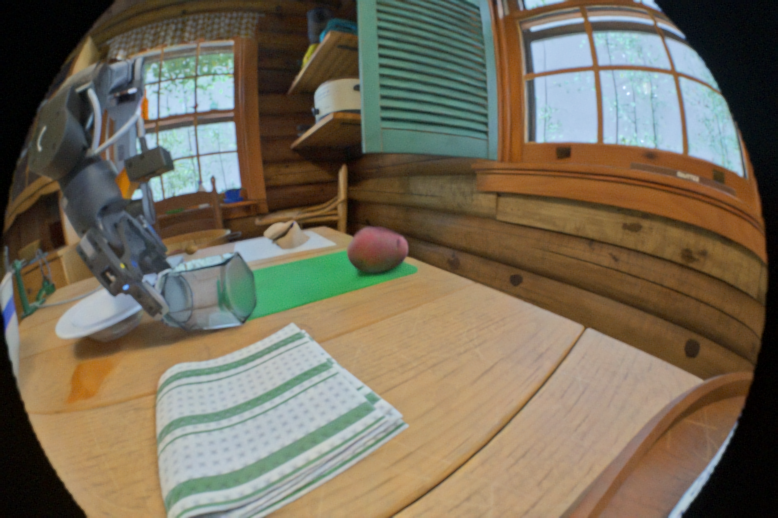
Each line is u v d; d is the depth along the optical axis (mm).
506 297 278
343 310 266
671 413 52
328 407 136
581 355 169
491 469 99
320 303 283
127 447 87
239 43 1019
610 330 510
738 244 172
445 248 1030
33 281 398
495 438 118
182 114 986
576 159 522
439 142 567
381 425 129
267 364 174
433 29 452
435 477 100
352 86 828
